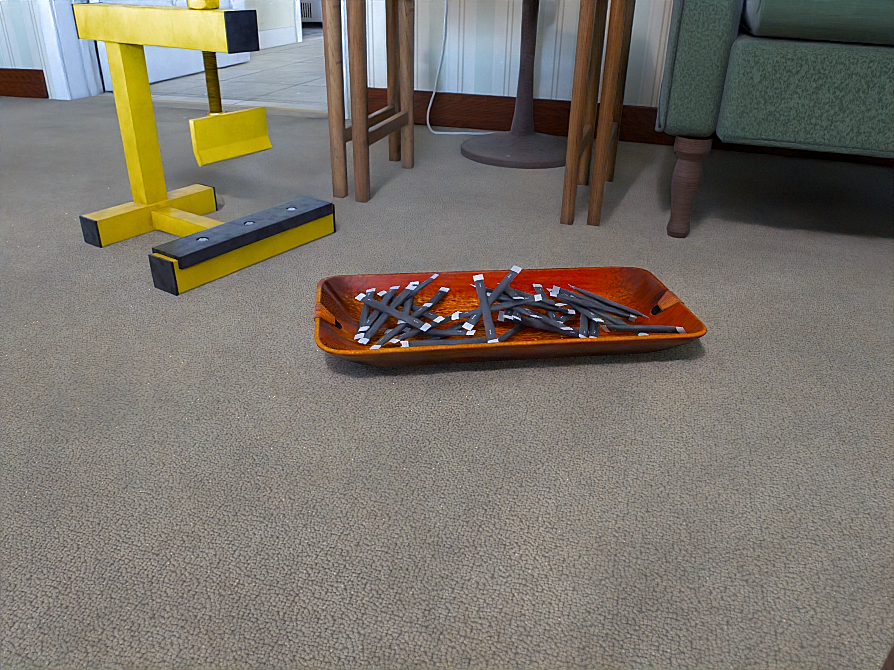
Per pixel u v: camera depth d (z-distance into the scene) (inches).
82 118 80.36
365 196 52.61
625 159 66.79
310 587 20.15
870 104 39.33
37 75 90.58
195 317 35.34
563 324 31.85
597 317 33.46
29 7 87.10
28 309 35.79
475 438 26.74
